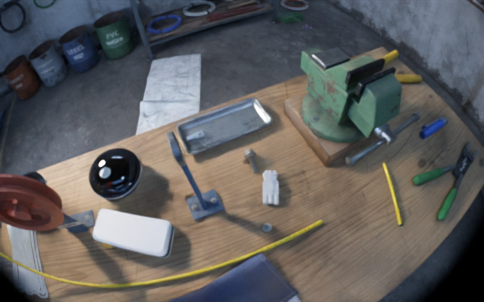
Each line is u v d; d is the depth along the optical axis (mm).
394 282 298
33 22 2008
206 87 1979
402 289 783
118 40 2280
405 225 377
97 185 460
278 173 511
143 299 340
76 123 1855
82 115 1911
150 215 468
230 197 485
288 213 448
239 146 567
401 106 589
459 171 412
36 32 2098
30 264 344
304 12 2704
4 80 2204
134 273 379
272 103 645
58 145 1709
